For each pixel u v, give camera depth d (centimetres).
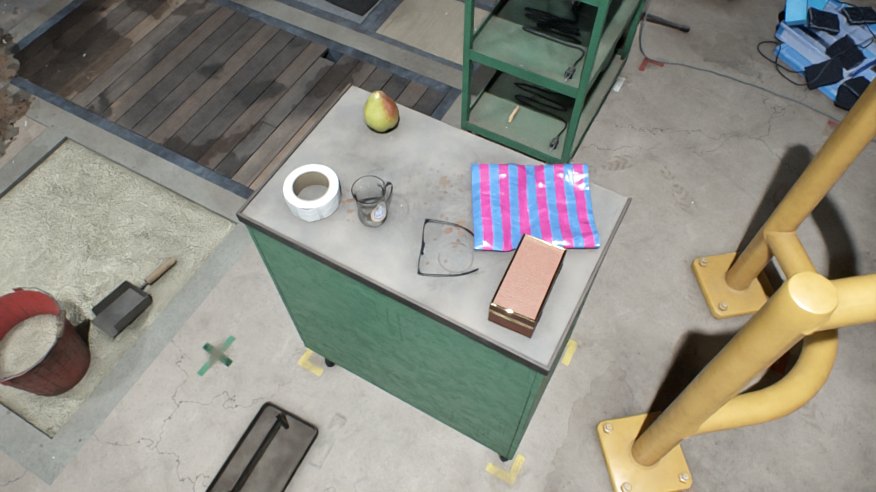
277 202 137.2
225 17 299.2
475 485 186.0
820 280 100.5
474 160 142.8
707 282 217.5
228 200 242.2
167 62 283.3
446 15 298.4
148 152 255.4
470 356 131.9
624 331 211.6
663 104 266.5
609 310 215.8
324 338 179.2
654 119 262.0
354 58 283.4
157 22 297.8
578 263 128.3
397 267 128.2
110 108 268.6
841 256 226.2
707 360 205.9
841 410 196.7
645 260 226.2
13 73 279.9
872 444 191.1
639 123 261.0
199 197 243.1
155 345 210.7
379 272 127.7
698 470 187.6
